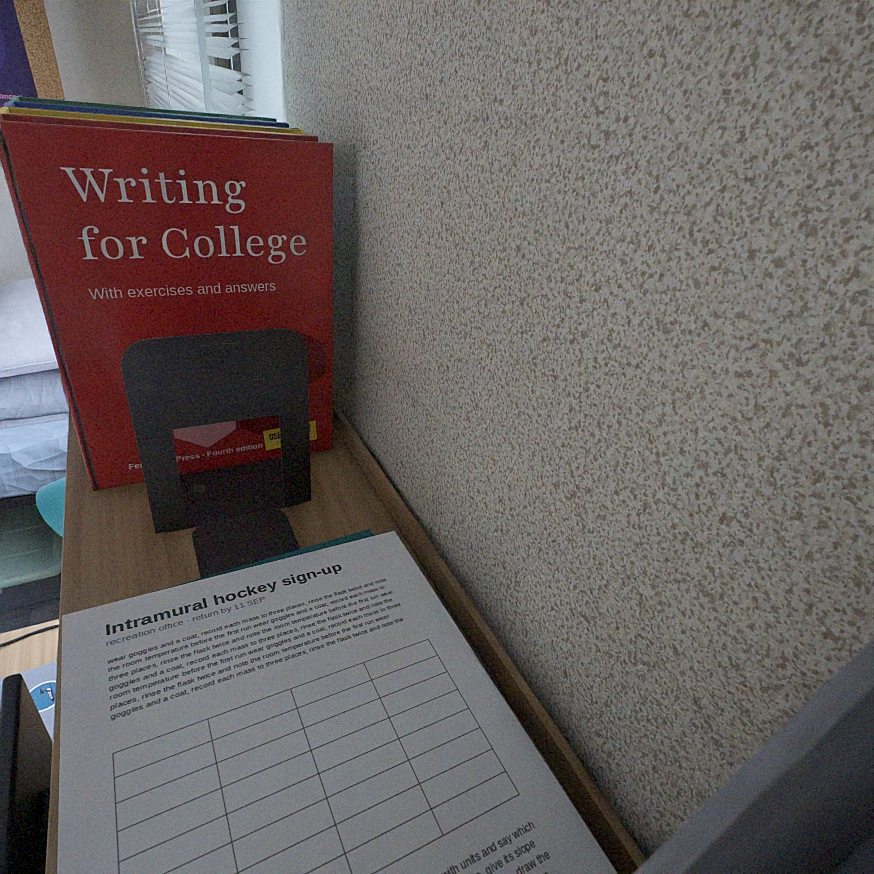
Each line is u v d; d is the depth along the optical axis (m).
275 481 0.531
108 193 0.394
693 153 0.205
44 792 0.463
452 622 0.374
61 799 0.263
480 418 0.369
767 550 0.204
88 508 0.479
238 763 0.285
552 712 0.349
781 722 0.211
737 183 0.193
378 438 0.547
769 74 0.178
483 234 0.331
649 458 0.246
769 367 0.193
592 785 0.309
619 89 0.229
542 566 0.333
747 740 0.225
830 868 0.165
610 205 0.243
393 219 0.437
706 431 0.218
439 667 0.344
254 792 0.274
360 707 0.316
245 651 0.338
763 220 0.186
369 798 0.278
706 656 0.236
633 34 0.220
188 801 0.268
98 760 0.279
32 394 1.783
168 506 0.451
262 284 0.472
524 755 0.305
